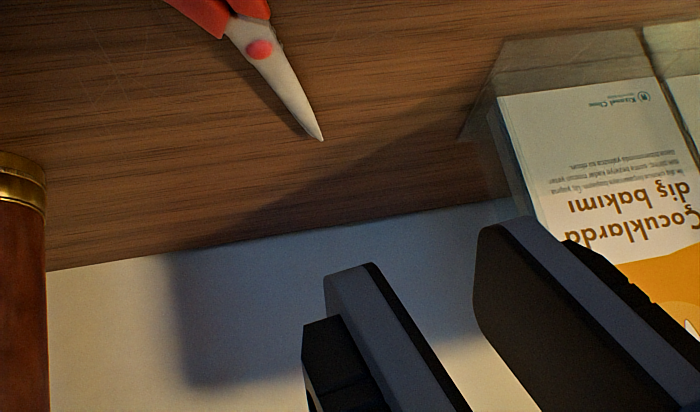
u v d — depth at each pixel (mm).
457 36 297
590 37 322
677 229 330
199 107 305
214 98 301
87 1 228
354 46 287
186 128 319
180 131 321
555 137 344
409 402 67
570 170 337
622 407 72
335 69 300
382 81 318
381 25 277
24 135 295
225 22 238
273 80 285
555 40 318
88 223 395
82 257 442
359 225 511
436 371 70
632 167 342
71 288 467
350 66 301
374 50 293
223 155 353
